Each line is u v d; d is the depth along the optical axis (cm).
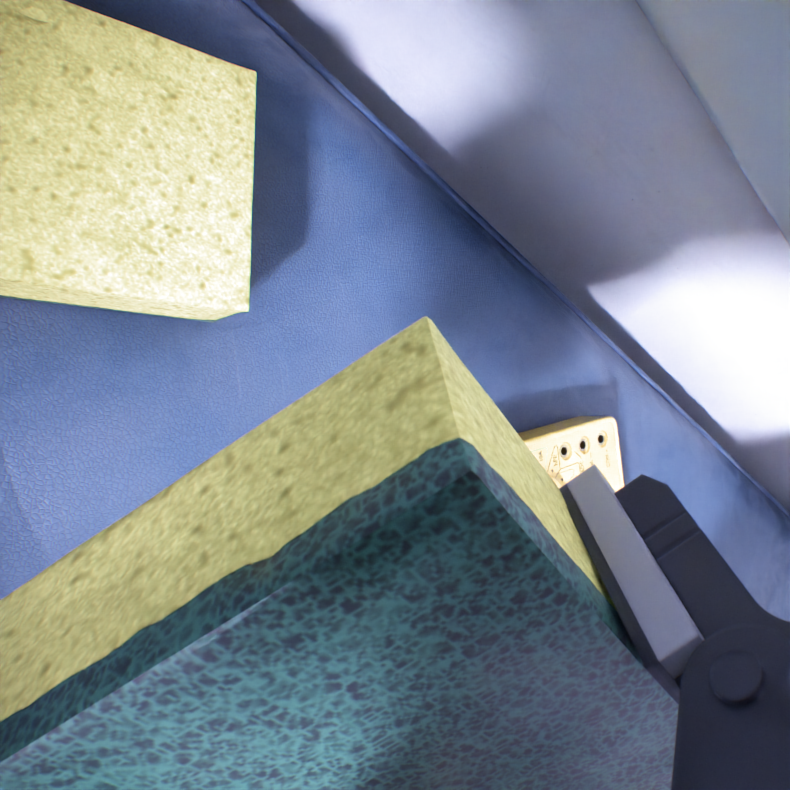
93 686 6.1
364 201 24.7
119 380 19.1
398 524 5.7
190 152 17.5
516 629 6.9
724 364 40.5
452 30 24.5
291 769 7.3
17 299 17.3
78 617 7.1
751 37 19.5
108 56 16.0
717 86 21.4
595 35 22.7
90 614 7.0
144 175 16.7
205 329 20.7
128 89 16.4
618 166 28.2
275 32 23.3
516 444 8.3
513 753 8.4
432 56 26.0
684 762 5.9
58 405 18.0
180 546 7.1
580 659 7.6
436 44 25.4
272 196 22.2
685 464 40.2
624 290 36.8
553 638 7.2
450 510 5.7
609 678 8.0
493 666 7.2
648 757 9.5
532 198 32.1
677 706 9.0
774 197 24.9
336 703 6.8
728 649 6.4
